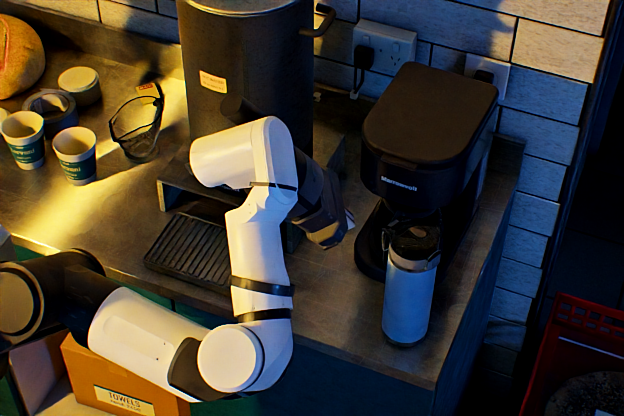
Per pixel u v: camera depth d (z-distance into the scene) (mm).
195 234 1851
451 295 1785
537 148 1955
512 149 1959
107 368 2352
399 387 1727
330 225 1359
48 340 2462
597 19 1713
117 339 1206
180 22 1634
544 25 1764
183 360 1171
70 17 2209
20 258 1946
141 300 1233
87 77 2130
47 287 1200
